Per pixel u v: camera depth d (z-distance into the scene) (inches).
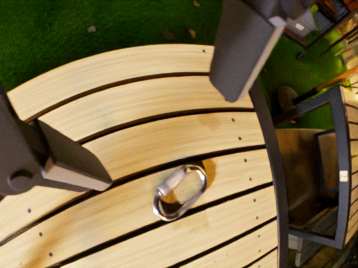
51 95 5.15
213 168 8.60
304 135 42.39
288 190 46.81
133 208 8.22
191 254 9.79
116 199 7.88
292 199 48.55
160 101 6.76
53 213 7.95
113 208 7.96
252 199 9.82
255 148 9.82
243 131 8.29
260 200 10.02
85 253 8.67
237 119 7.96
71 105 5.69
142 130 7.10
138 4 17.69
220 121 7.80
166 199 8.50
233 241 10.39
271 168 9.64
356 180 14.98
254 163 9.13
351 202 15.83
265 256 11.78
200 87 6.87
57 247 7.71
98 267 8.61
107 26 19.10
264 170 9.47
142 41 22.98
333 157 51.08
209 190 8.92
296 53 30.47
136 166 7.62
